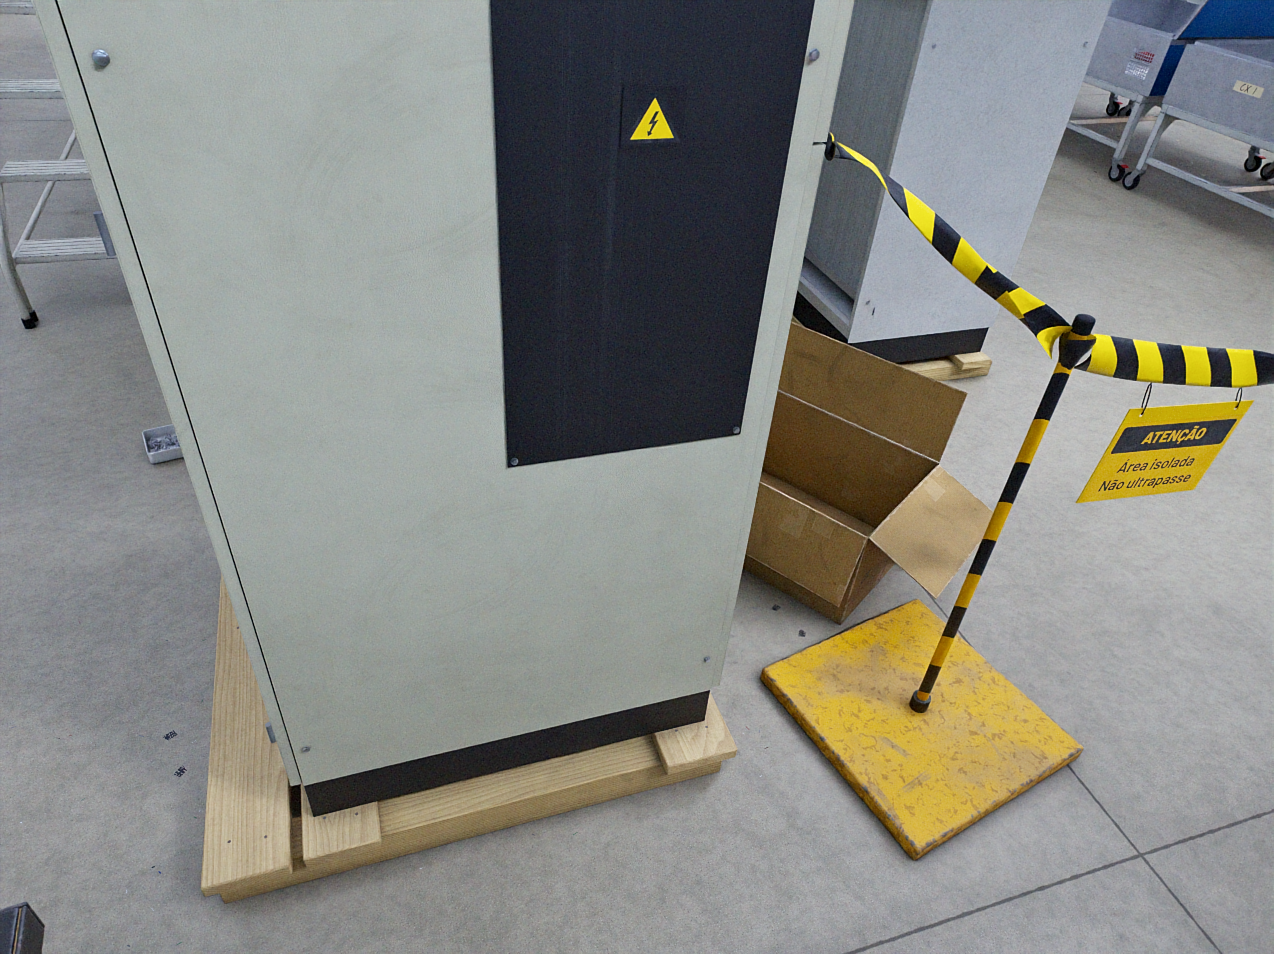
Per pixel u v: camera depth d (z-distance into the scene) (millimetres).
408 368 1057
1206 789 1845
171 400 989
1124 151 5017
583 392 1158
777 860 1656
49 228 3675
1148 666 2109
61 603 2051
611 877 1609
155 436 2564
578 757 1703
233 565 1156
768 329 1195
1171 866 1701
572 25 877
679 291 1109
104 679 1889
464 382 1093
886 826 1716
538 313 1064
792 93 994
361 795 1545
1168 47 4657
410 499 1179
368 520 1178
